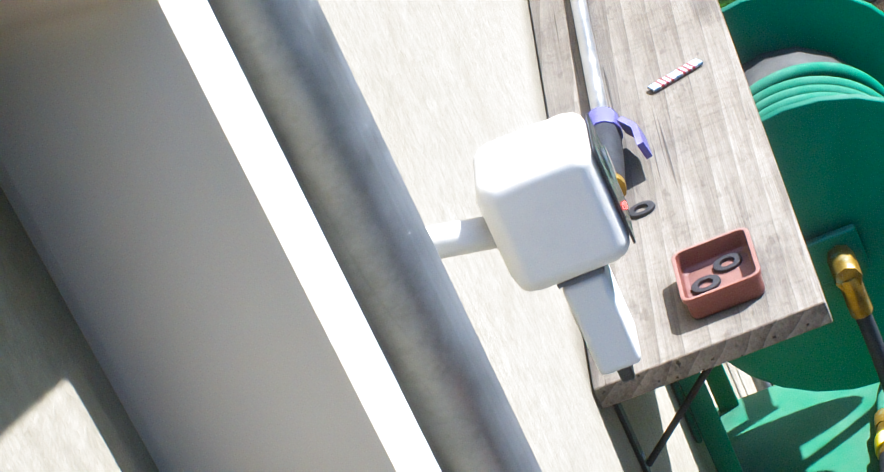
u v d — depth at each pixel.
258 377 0.749
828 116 2.446
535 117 2.275
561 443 1.634
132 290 0.736
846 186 2.480
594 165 1.245
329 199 1.000
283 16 0.967
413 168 1.473
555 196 1.246
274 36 0.969
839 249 2.480
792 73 2.645
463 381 1.041
